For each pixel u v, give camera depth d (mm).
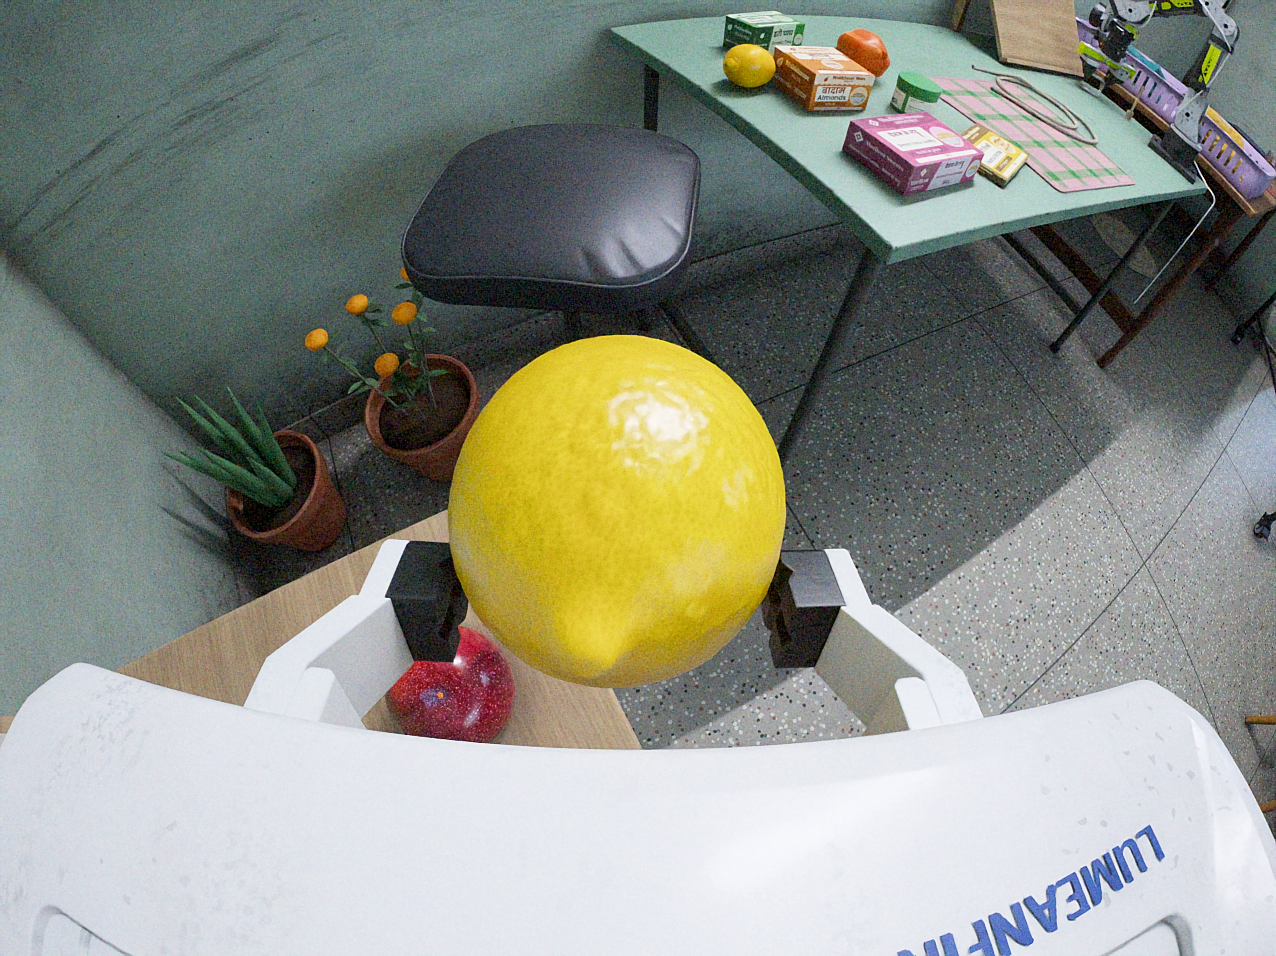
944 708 71
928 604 1072
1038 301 1482
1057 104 693
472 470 79
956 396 1299
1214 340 1512
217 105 506
